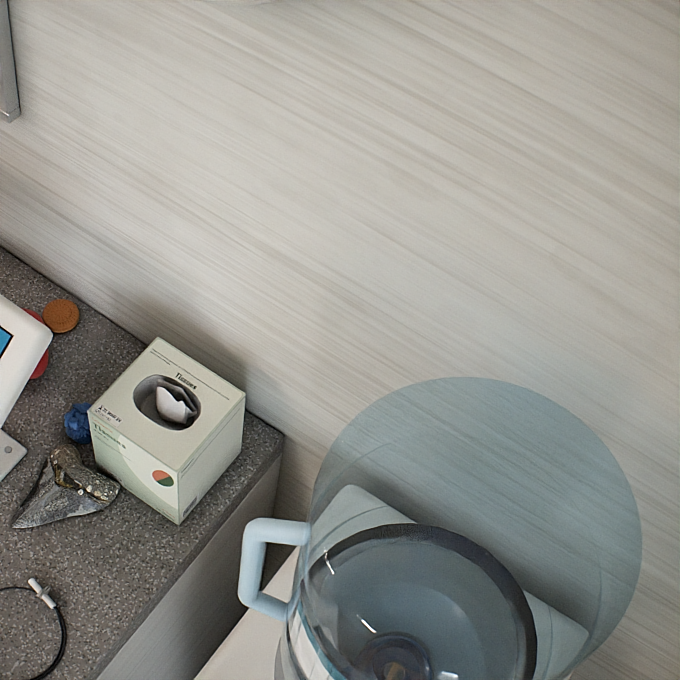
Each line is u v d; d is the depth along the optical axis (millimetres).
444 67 700
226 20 787
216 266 1037
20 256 1285
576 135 675
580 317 791
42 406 1173
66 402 1180
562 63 641
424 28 685
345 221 875
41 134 1057
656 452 846
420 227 827
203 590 1253
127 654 1099
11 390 906
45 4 900
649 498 893
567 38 625
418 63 710
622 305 756
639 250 711
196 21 807
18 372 905
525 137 702
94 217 1110
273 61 790
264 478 1216
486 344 879
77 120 1000
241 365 1145
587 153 680
